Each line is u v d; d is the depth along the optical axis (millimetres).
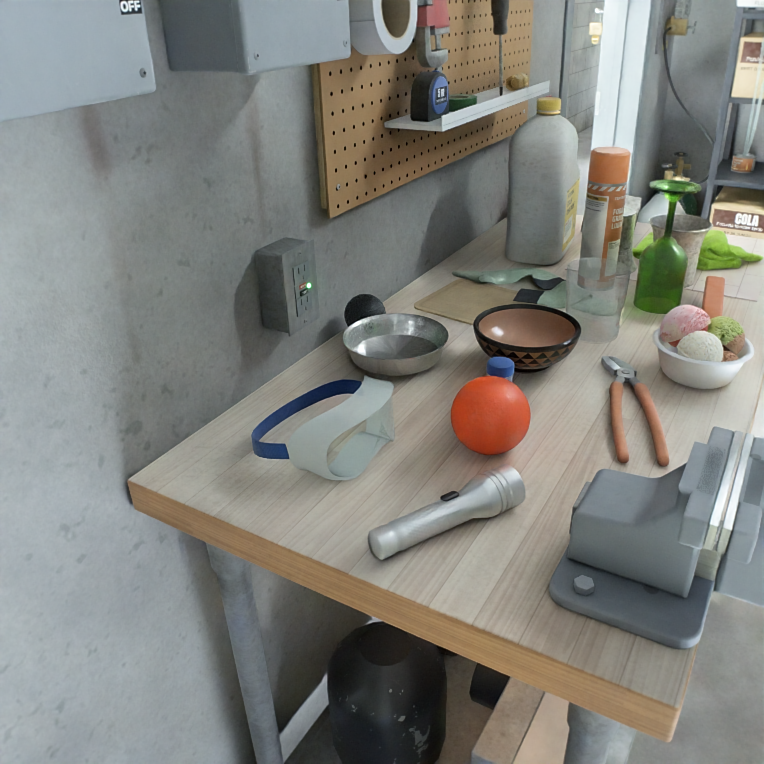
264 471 802
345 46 791
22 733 750
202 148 789
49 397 690
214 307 867
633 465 789
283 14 693
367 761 1073
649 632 573
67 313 686
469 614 610
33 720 760
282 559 702
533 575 648
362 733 1040
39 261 647
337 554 681
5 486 668
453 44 1194
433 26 1041
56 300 672
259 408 922
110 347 742
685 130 2999
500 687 1069
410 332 1069
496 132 1436
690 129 2987
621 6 2420
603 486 645
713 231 1371
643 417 874
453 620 609
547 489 757
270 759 1064
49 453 705
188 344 842
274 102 874
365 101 1007
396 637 1079
